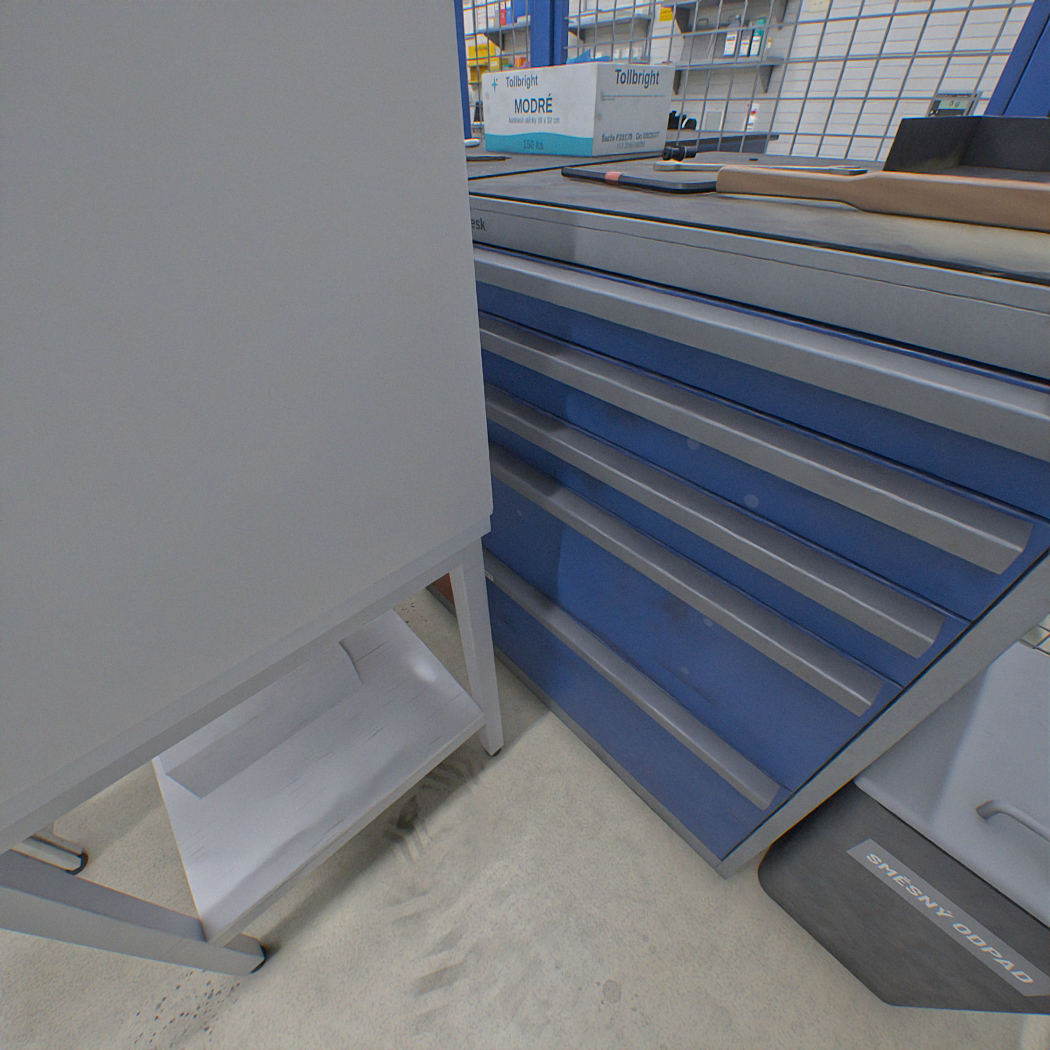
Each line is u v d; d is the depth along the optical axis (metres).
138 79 0.219
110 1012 0.745
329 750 0.839
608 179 0.543
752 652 0.543
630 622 0.699
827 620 0.449
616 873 0.881
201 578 0.365
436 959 0.794
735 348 0.359
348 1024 0.736
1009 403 0.260
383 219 0.327
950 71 2.854
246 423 0.332
